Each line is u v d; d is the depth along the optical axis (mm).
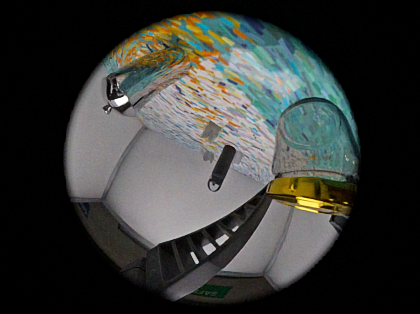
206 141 531
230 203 658
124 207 511
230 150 440
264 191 63
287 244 472
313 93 95
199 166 727
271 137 282
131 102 100
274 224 620
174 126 528
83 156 255
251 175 689
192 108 330
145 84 103
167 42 105
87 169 301
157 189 620
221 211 629
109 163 509
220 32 76
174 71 138
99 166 410
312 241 284
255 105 213
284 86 128
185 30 77
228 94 220
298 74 87
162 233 507
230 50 109
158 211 564
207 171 721
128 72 69
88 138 267
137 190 586
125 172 612
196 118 379
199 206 624
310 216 436
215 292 391
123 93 78
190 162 728
